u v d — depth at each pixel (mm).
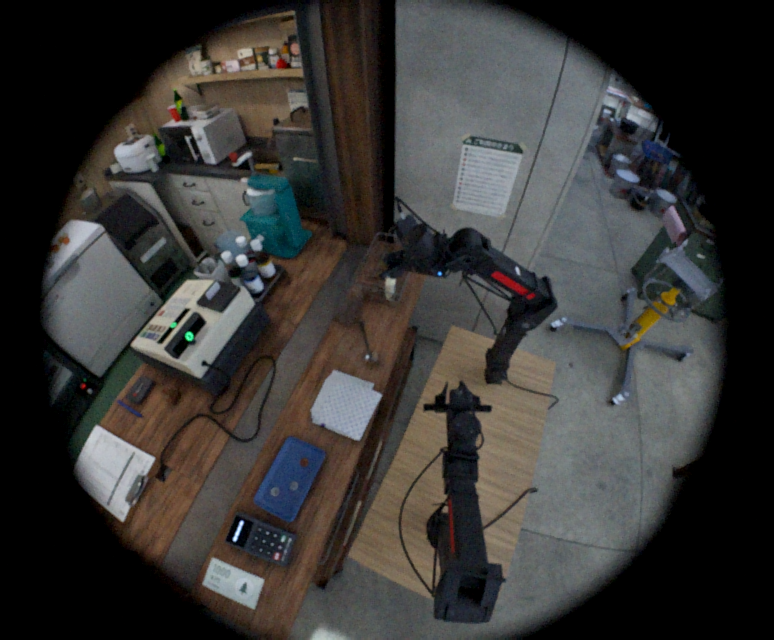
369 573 1330
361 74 812
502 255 611
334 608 1237
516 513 775
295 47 1413
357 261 1295
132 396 916
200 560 662
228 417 896
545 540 1382
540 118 867
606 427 1714
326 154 1109
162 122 2174
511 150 977
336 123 957
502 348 824
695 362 1944
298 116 1200
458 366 1050
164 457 818
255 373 985
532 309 677
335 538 1106
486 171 1065
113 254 1815
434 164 1112
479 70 820
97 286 1759
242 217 1216
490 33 727
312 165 1224
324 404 900
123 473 780
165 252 2290
